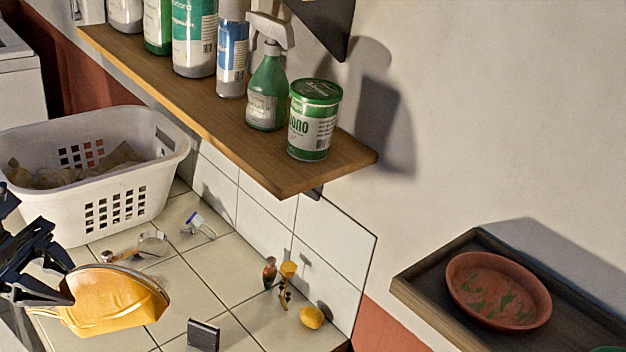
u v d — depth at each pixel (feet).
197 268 4.210
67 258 2.427
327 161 2.890
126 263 4.162
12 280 2.237
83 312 2.373
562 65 2.124
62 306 2.375
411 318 3.242
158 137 5.378
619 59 1.960
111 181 3.926
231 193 4.522
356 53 2.971
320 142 2.796
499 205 2.534
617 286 2.206
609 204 2.137
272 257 3.974
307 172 2.770
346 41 2.970
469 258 2.429
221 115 3.198
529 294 2.337
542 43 2.161
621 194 2.090
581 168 2.182
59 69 7.406
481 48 2.375
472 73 2.446
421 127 2.764
